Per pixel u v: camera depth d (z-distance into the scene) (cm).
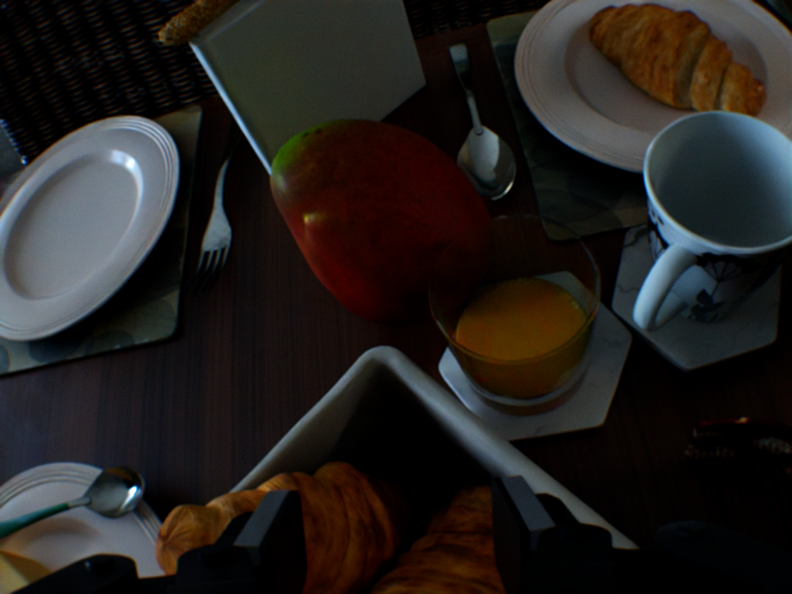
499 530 13.2
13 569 31.2
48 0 56.6
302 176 31.7
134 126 53.0
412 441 35.0
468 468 33.5
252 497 23.5
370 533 24.7
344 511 24.8
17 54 55.5
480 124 44.9
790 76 40.4
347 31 41.4
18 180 54.0
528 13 51.4
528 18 51.1
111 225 49.0
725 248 25.6
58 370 44.5
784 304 34.9
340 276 33.5
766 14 43.7
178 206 49.0
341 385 27.6
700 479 31.4
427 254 31.8
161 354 43.0
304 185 31.7
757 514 29.7
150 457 39.2
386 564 25.3
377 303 33.8
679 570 8.7
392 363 27.5
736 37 44.1
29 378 44.8
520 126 45.2
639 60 41.0
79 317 43.3
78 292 45.0
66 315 43.8
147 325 43.9
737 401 32.9
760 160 29.9
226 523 22.1
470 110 45.6
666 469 32.1
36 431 42.2
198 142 52.8
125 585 8.7
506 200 42.9
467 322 34.5
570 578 7.3
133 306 45.1
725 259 26.4
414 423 34.2
